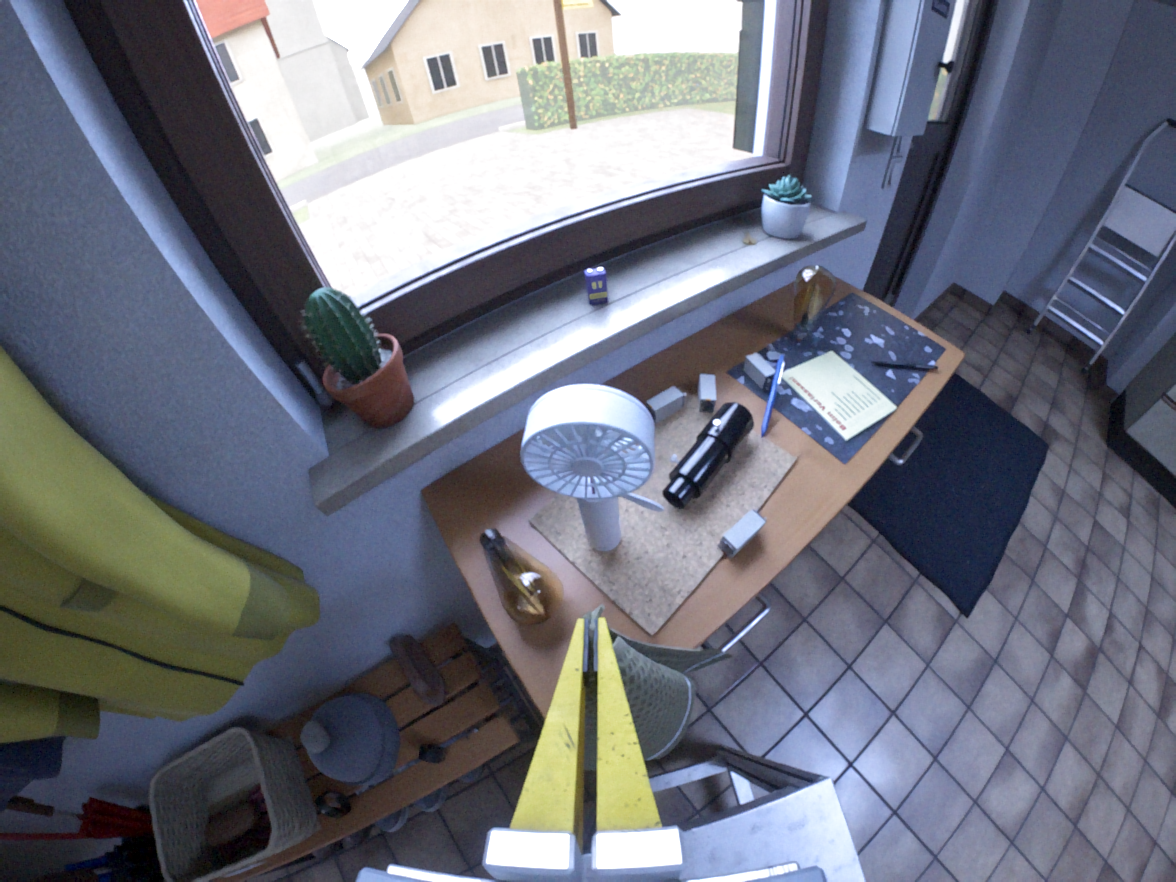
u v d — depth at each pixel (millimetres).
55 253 135
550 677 365
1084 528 1027
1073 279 1384
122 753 409
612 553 436
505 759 935
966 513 1181
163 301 210
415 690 654
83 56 101
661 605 395
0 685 138
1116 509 1030
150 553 212
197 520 314
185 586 237
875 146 601
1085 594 885
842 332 631
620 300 511
